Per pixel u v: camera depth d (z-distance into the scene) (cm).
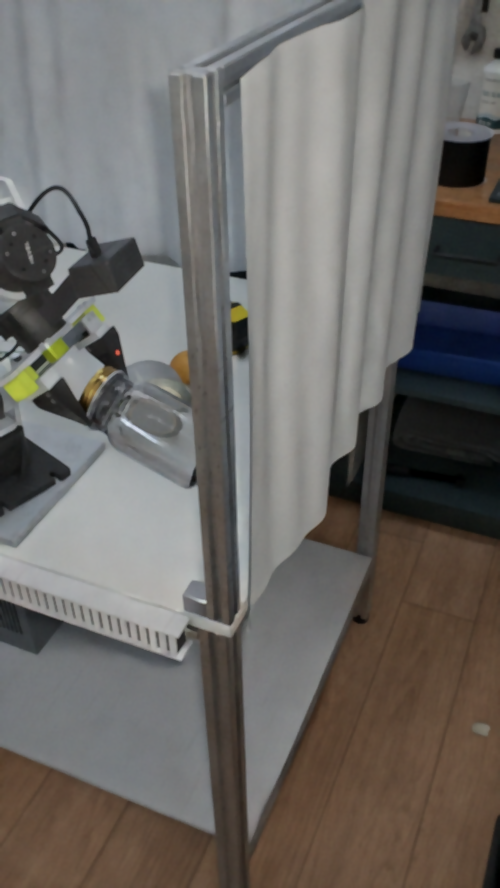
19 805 160.8
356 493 228.4
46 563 99.2
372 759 167.9
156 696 153.5
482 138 166.3
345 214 83.9
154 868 150.8
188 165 61.0
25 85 156.0
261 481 85.3
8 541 100.9
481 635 193.0
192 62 59.3
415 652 189.3
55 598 96.2
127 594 95.3
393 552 215.0
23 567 99.1
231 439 77.5
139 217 163.6
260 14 131.8
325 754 169.0
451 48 114.8
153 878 149.4
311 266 81.5
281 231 74.2
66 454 114.0
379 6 83.5
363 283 101.9
